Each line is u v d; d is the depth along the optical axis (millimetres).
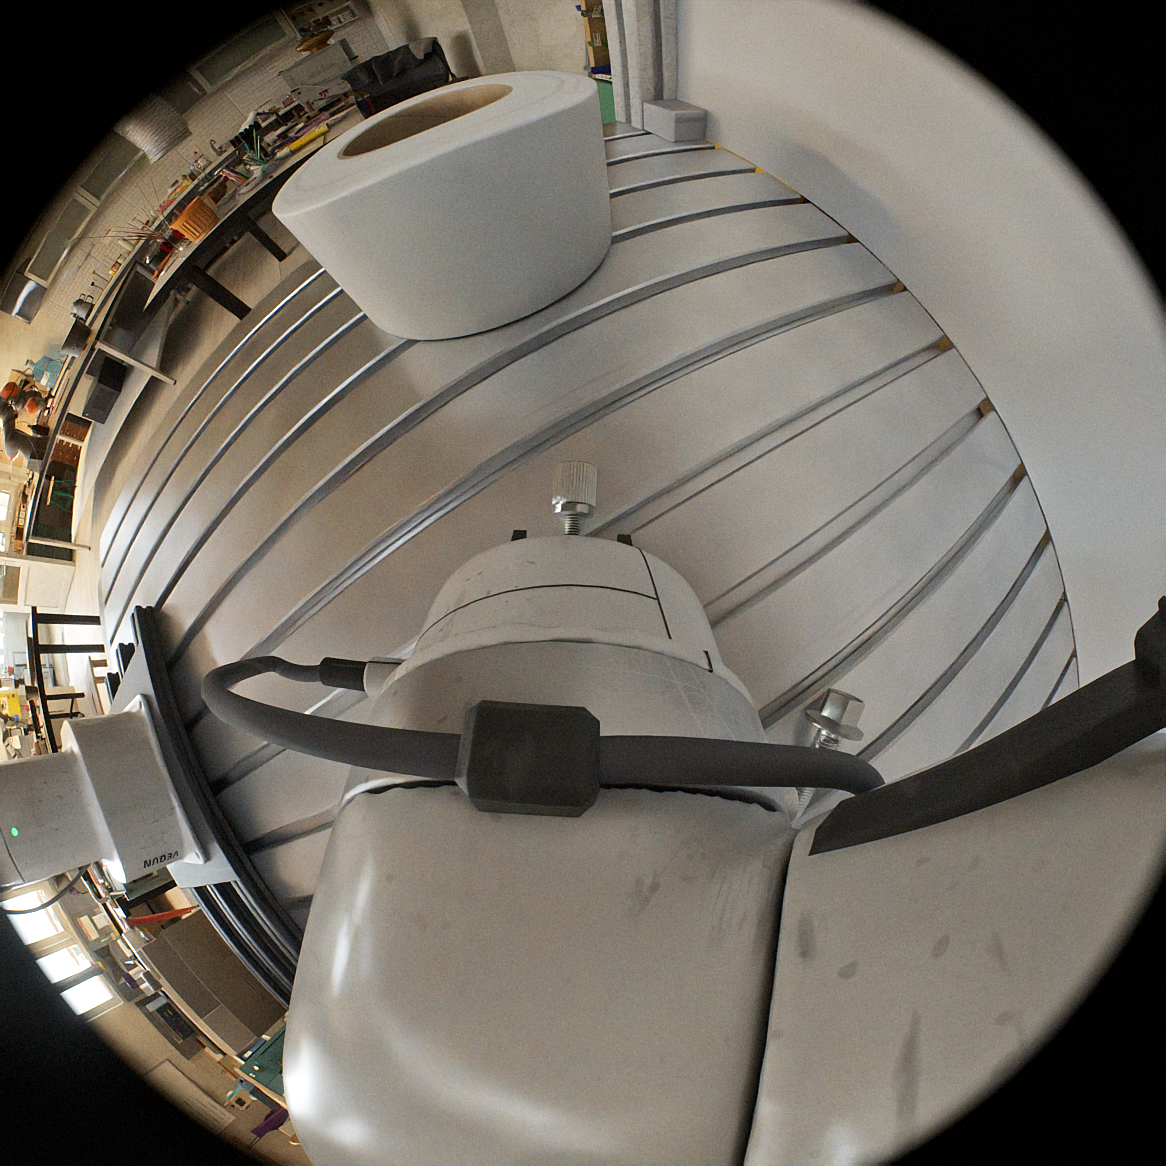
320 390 182
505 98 66
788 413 154
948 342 491
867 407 150
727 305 160
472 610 82
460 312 153
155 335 1257
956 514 141
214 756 179
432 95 75
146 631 180
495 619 77
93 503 1560
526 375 168
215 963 685
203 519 189
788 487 152
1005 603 140
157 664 181
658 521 158
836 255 154
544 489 163
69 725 89
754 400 156
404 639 166
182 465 198
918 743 137
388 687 59
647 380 169
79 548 1383
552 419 165
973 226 62
